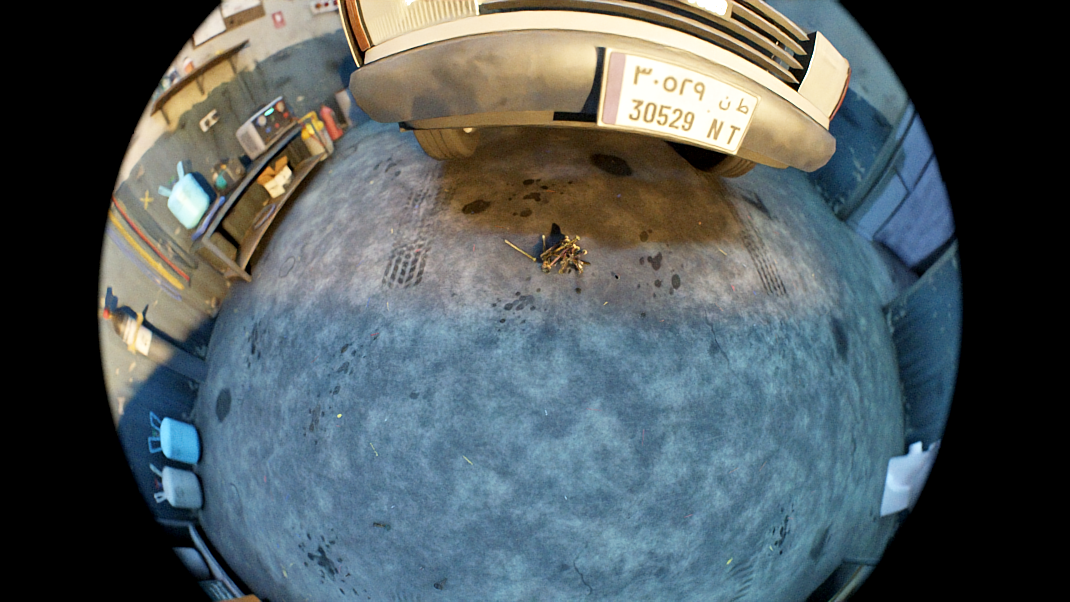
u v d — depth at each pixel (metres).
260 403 0.594
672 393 0.615
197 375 0.538
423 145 0.893
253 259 1.002
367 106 0.403
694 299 0.747
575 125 0.505
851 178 0.759
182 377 0.441
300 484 0.475
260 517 0.354
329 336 0.732
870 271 0.794
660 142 1.269
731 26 0.174
